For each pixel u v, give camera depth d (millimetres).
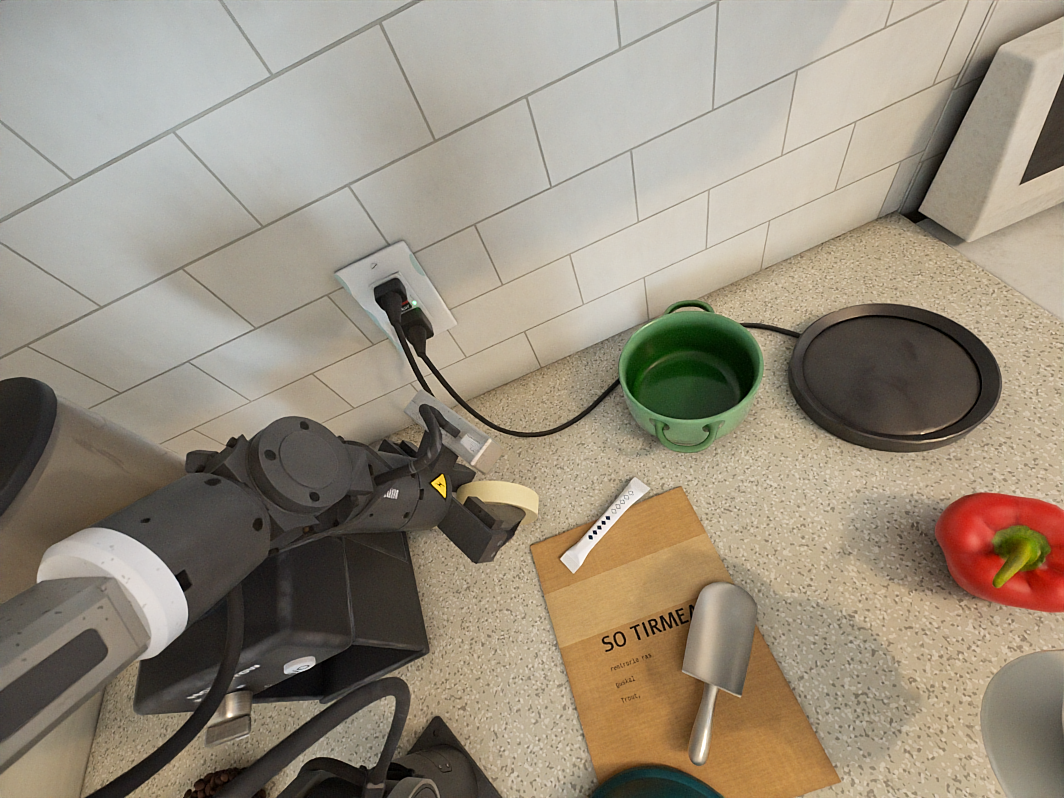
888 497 393
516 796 362
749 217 485
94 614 153
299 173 326
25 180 284
